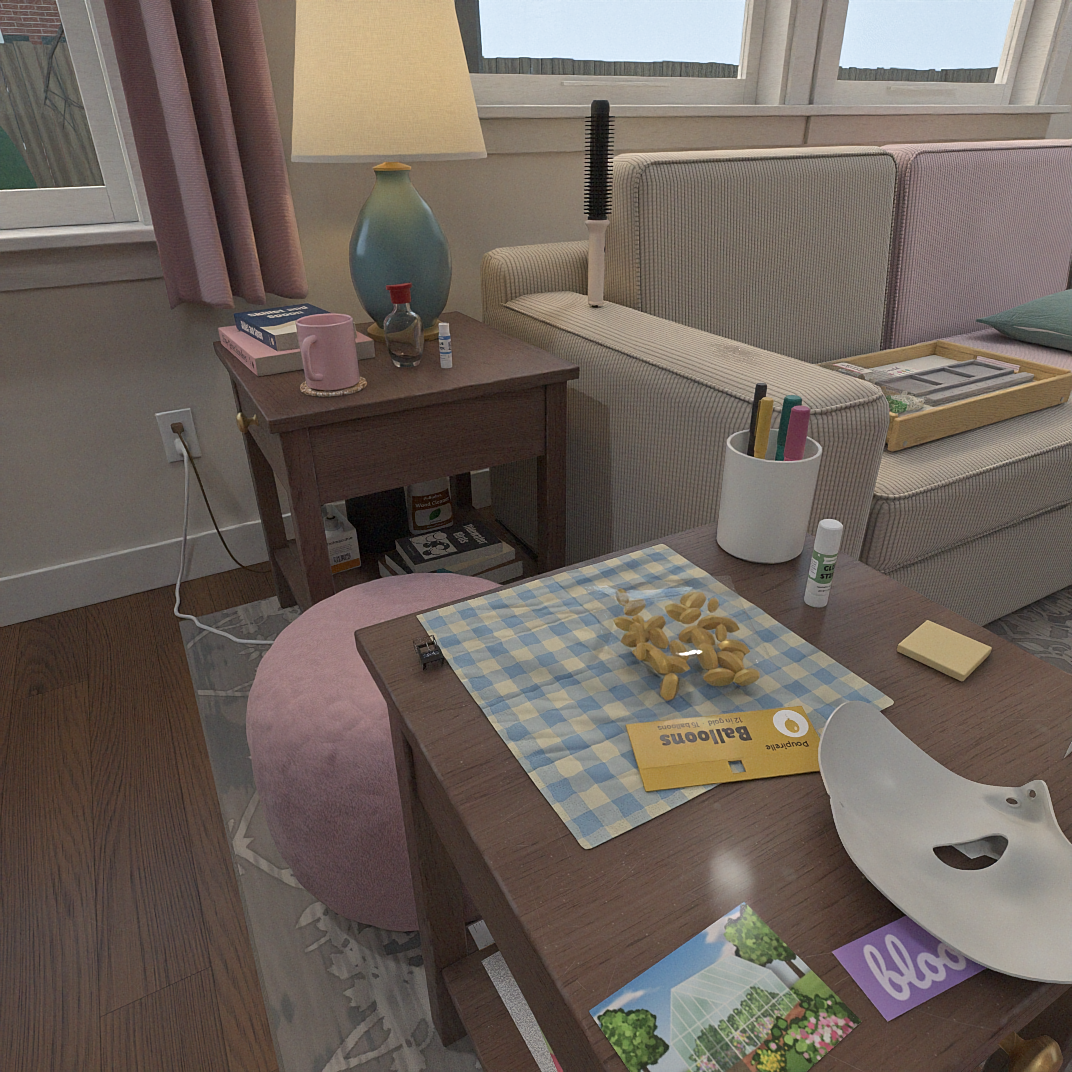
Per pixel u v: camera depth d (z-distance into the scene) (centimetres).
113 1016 89.6
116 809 117.1
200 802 118.1
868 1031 33.7
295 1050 85.3
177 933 98.8
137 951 96.7
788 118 203.7
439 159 116.4
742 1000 34.9
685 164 146.9
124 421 157.0
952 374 148.6
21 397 146.4
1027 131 252.0
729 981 35.7
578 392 135.0
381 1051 85.0
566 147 176.9
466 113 119.4
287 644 95.1
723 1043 33.3
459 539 144.0
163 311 152.0
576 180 183.1
